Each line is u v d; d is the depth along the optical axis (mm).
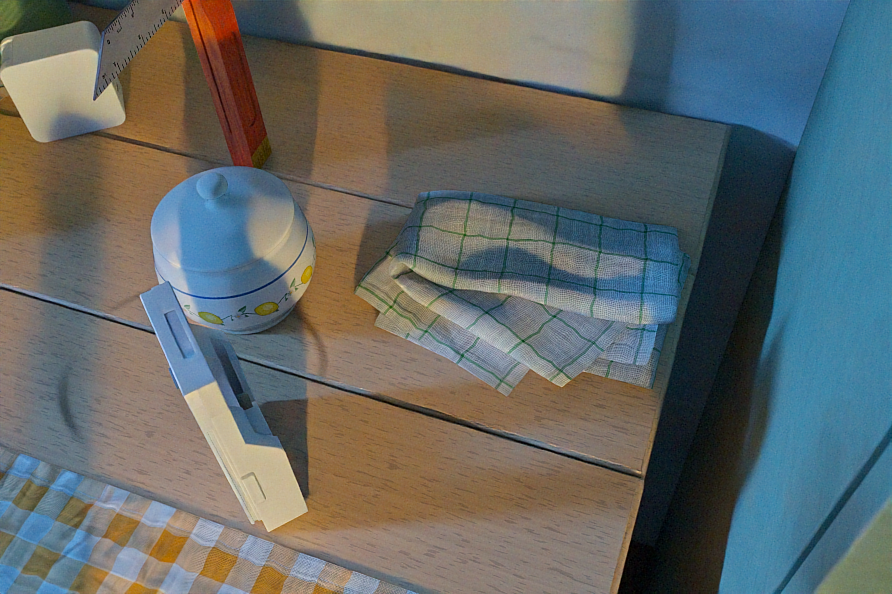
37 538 458
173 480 477
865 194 323
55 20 726
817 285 380
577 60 648
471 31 664
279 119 663
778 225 628
